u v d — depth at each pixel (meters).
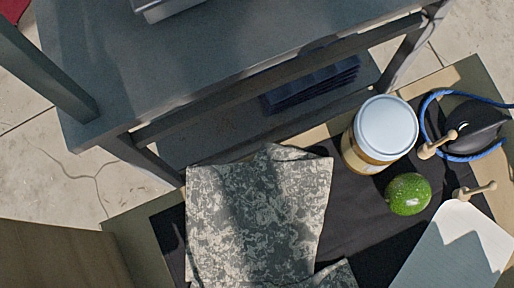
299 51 0.604
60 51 0.606
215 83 0.584
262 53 0.587
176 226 0.555
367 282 0.524
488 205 0.538
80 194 1.386
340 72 1.115
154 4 0.532
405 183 0.500
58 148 1.429
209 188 0.560
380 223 0.541
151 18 0.575
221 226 0.544
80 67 0.597
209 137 1.205
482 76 0.586
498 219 0.534
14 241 0.296
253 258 0.532
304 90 1.137
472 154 0.558
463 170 0.552
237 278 0.526
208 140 1.203
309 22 0.595
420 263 0.526
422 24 0.798
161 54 0.594
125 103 0.579
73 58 0.601
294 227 0.530
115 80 0.588
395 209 0.508
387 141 0.437
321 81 1.112
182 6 0.581
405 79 1.429
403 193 0.496
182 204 0.561
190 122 0.770
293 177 0.553
